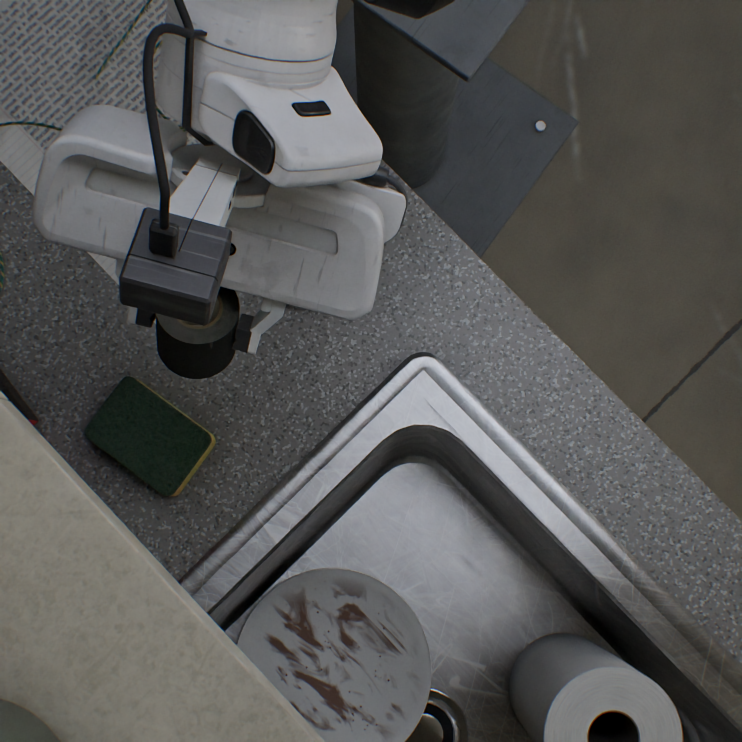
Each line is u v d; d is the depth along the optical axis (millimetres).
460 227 1905
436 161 1835
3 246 986
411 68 1374
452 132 1925
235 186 570
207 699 425
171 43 547
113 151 581
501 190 1912
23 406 927
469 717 1102
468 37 987
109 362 973
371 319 977
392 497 1127
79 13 1011
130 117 614
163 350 672
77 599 430
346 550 1121
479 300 979
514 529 1081
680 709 1097
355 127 551
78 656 427
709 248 1912
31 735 401
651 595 945
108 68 1005
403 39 1291
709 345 1892
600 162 1930
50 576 431
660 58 1953
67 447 964
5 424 438
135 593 430
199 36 531
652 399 1881
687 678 943
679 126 1938
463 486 1125
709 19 1961
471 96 1932
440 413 965
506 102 1931
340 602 1107
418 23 988
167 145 597
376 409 964
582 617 1113
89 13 1011
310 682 1100
